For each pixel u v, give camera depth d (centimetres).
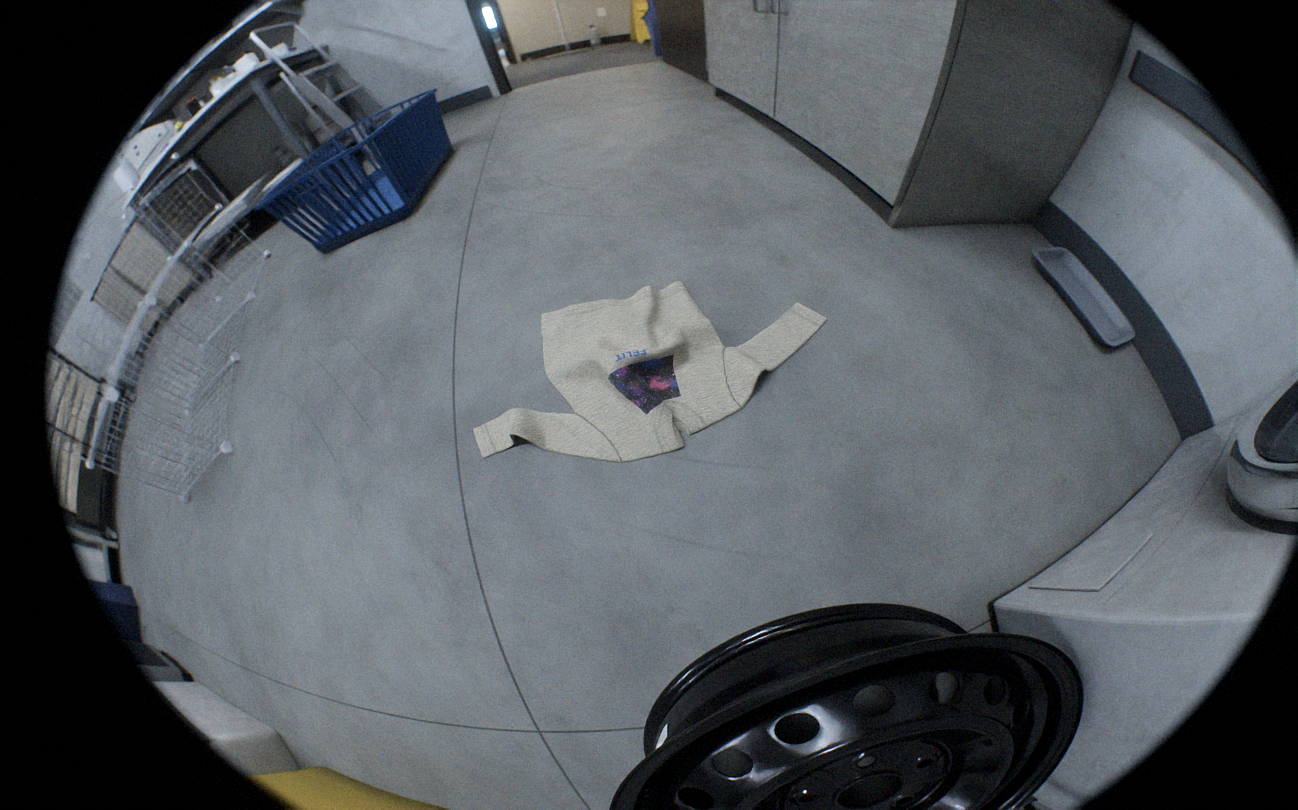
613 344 53.2
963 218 62.5
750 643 34.2
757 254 60.9
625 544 41.7
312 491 45.9
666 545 41.4
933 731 15.1
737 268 59.5
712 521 42.4
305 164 63.7
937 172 49.2
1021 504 39.0
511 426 45.9
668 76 125.5
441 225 74.5
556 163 83.0
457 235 71.3
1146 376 44.8
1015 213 61.6
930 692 28.8
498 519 43.6
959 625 32.9
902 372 49.3
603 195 72.6
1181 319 33.6
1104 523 34.8
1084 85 21.7
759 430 47.1
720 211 67.1
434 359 55.7
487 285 62.3
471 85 128.2
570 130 95.0
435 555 41.4
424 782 21.0
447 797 19.7
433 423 50.3
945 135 40.7
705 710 24.7
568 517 43.5
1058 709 12.9
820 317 53.8
